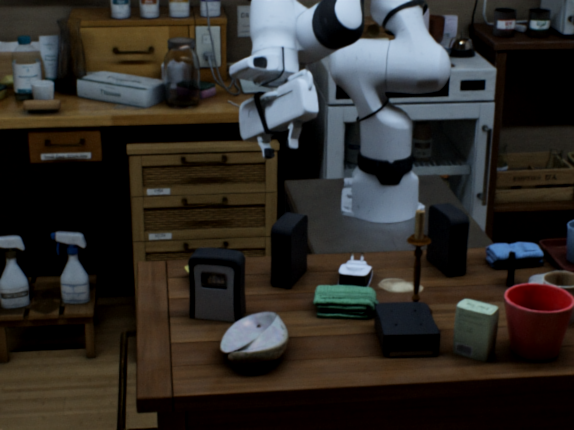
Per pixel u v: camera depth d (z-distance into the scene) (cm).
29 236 360.3
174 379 173.0
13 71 305.0
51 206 357.5
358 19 209.4
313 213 249.7
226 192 307.4
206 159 303.2
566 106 366.1
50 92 300.1
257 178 307.6
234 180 307.0
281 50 208.9
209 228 311.3
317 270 211.4
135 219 307.1
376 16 240.0
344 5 208.2
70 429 292.9
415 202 248.5
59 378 317.4
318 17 207.9
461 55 315.3
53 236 320.7
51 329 345.3
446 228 206.7
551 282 193.0
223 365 177.2
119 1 318.0
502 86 331.4
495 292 203.1
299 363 178.0
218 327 189.3
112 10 319.8
